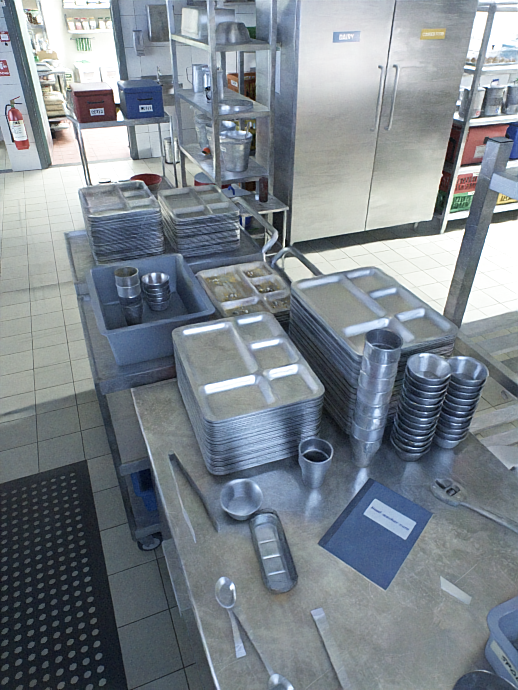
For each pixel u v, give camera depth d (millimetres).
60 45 8471
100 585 1805
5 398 2631
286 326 1636
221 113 3399
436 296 3498
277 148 3747
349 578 919
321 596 892
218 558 951
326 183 3727
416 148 3850
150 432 1220
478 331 1311
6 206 4917
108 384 1388
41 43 7433
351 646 825
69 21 8338
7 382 2737
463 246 1199
